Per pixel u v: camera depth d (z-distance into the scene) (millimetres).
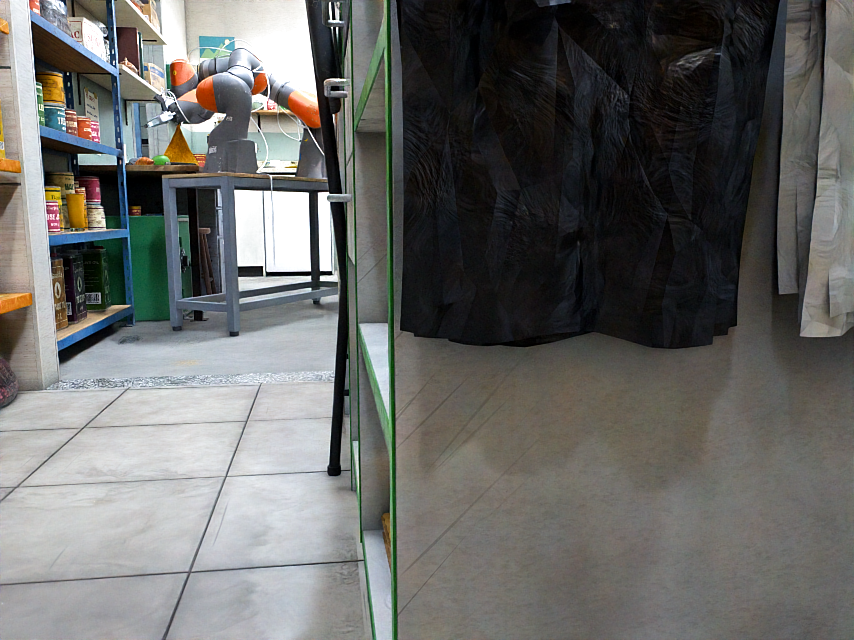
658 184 398
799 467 475
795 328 459
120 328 3384
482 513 450
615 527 463
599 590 468
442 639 459
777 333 458
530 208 389
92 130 3184
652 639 479
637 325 408
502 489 449
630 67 386
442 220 387
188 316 3770
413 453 438
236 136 3222
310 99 3724
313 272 4219
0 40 2042
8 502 1342
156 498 1358
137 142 5434
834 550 488
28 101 2144
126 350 2835
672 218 401
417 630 456
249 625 938
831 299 419
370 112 729
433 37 366
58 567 1094
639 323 407
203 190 4179
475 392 437
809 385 467
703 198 400
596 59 382
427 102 374
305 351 2797
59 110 2740
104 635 917
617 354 446
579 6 376
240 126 3226
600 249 405
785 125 420
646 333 407
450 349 431
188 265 3700
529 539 457
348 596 1007
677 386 454
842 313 424
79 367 2524
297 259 6134
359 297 937
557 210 385
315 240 4184
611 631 474
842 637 499
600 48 381
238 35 6353
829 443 475
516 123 386
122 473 1490
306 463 1543
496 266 394
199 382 2290
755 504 474
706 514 471
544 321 402
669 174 397
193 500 1347
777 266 451
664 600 476
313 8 1320
